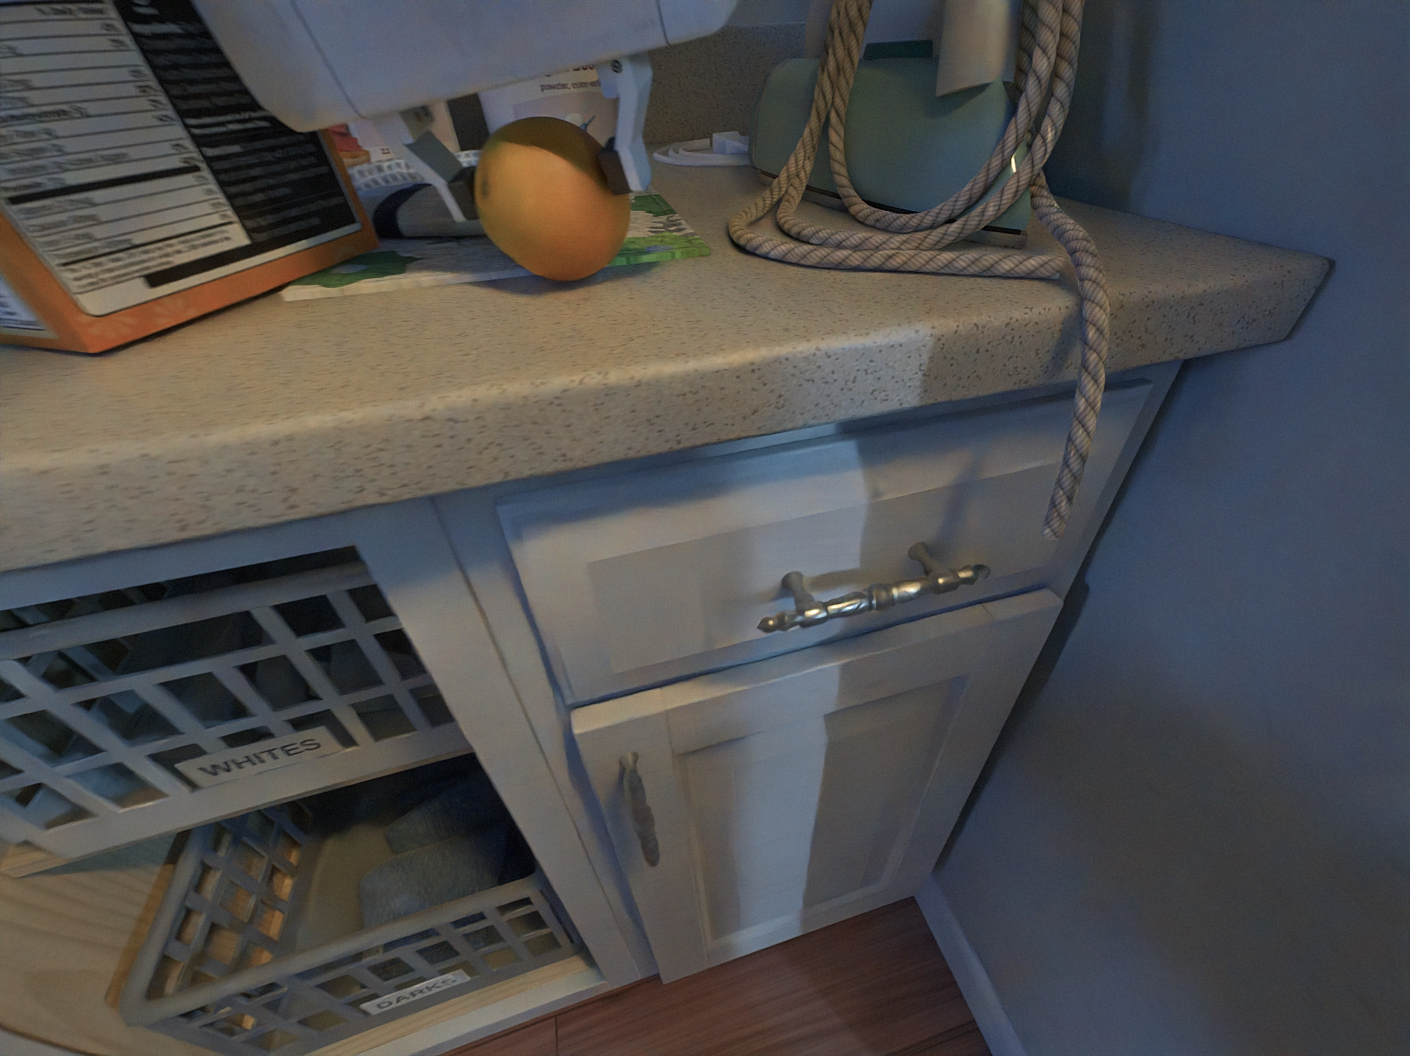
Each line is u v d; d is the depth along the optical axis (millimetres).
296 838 786
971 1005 781
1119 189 367
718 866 552
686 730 385
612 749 374
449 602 292
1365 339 273
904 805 593
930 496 311
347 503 209
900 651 397
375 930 551
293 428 189
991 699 480
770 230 355
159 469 185
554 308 261
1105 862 501
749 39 655
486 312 261
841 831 572
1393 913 313
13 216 207
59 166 215
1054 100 281
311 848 812
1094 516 397
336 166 306
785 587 319
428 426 200
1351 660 304
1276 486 318
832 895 686
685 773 430
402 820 796
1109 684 454
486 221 256
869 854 635
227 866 658
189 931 646
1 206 204
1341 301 279
